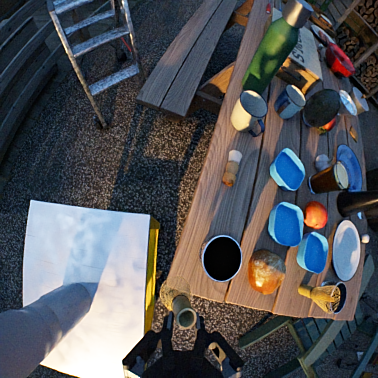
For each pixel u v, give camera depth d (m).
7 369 0.080
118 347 0.329
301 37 0.501
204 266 0.305
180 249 0.358
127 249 0.387
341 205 0.441
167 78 0.817
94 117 1.035
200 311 1.009
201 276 0.353
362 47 1.484
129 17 0.693
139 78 1.048
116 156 1.134
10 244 0.861
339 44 1.765
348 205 0.417
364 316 1.190
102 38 0.719
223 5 1.116
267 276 0.318
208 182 0.400
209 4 1.084
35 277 0.326
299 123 0.500
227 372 0.123
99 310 0.343
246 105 0.441
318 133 0.510
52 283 0.334
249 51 0.541
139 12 1.532
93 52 1.303
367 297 1.103
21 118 0.998
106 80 0.929
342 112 0.514
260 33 0.594
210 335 0.175
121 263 0.378
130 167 1.134
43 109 1.109
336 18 1.405
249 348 0.991
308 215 0.379
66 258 0.355
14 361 0.095
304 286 0.365
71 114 1.141
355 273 0.423
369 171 1.515
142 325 0.353
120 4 0.645
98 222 0.388
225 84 0.779
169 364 0.122
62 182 1.031
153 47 1.411
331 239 0.430
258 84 0.437
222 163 0.416
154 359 0.888
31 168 1.003
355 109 0.501
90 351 0.312
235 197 0.403
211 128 1.300
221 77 0.749
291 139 0.476
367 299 1.106
